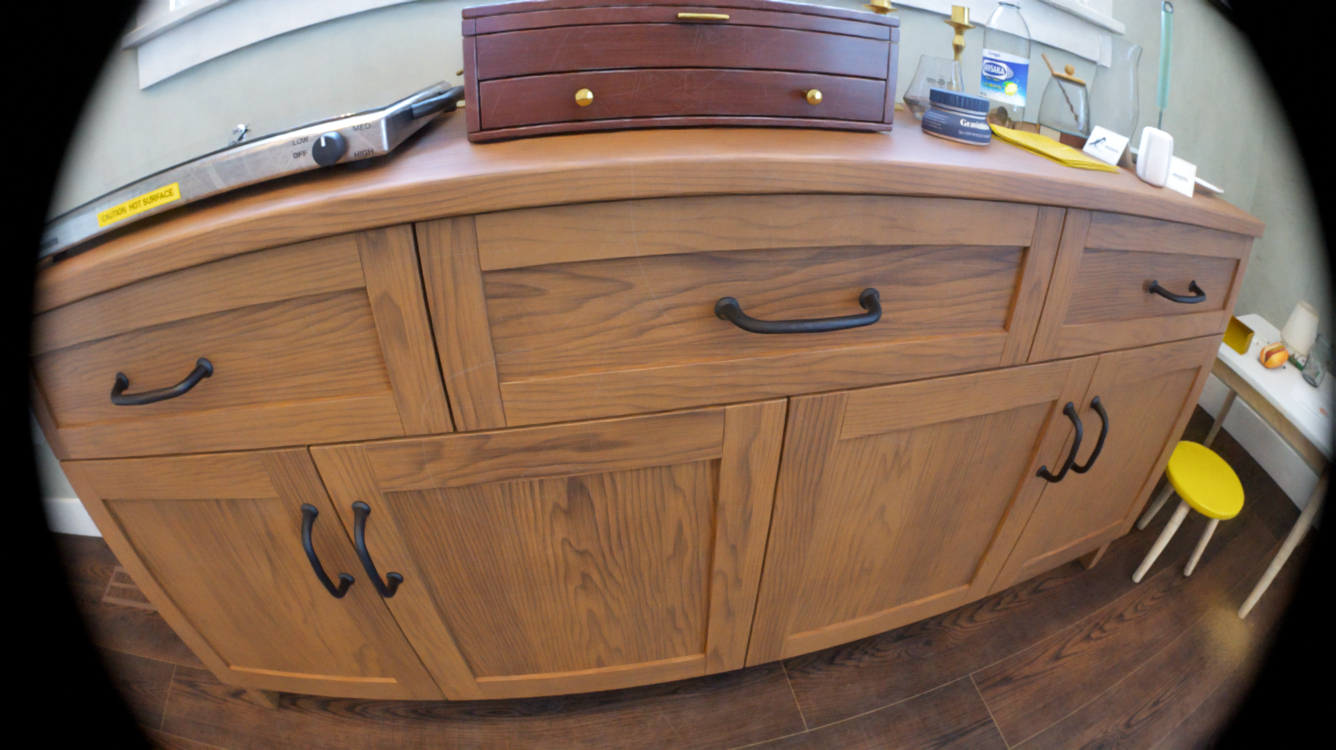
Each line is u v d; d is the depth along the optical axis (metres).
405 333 0.429
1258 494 1.155
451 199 0.372
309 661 0.647
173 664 0.744
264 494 0.476
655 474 0.569
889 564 0.754
